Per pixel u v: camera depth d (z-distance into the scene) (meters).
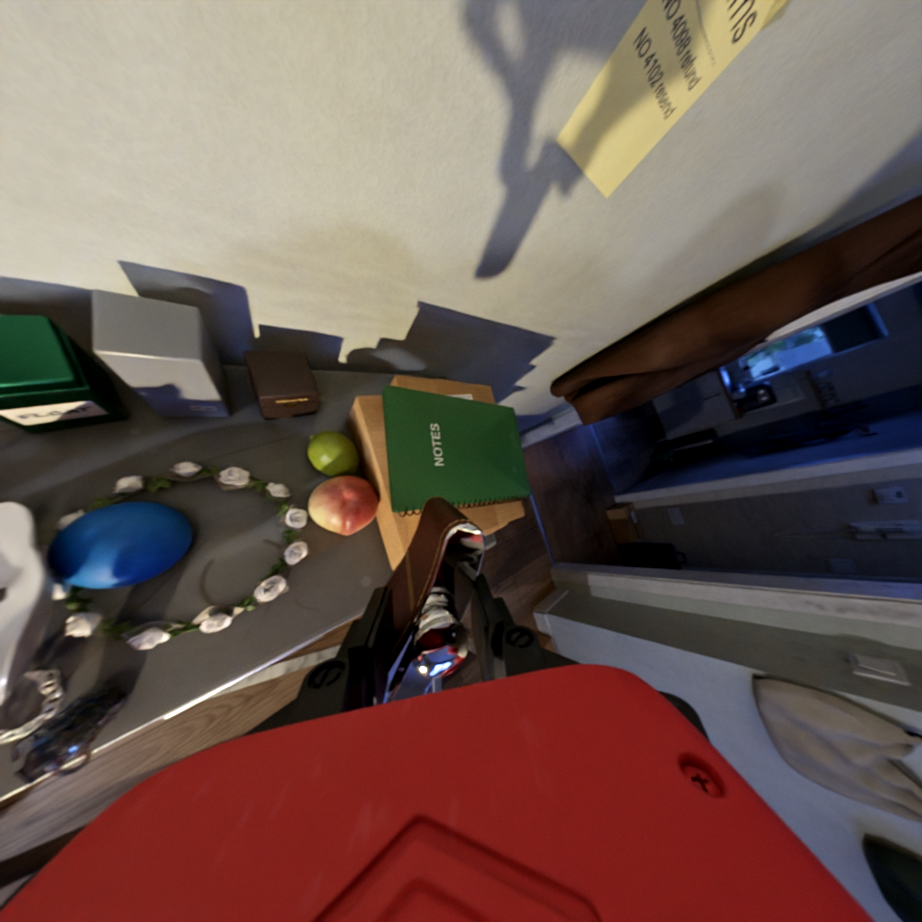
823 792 0.715
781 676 0.744
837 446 1.934
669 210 0.333
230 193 0.195
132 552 0.218
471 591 0.113
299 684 0.853
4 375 0.186
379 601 0.104
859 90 0.254
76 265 0.207
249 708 0.774
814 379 2.722
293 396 0.316
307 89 0.160
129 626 0.241
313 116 0.171
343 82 0.161
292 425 0.365
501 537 1.528
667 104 0.221
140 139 0.158
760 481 1.688
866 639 0.762
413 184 0.225
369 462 0.365
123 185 0.174
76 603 0.218
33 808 0.547
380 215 0.241
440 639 0.093
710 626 1.005
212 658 0.266
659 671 1.017
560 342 0.607
